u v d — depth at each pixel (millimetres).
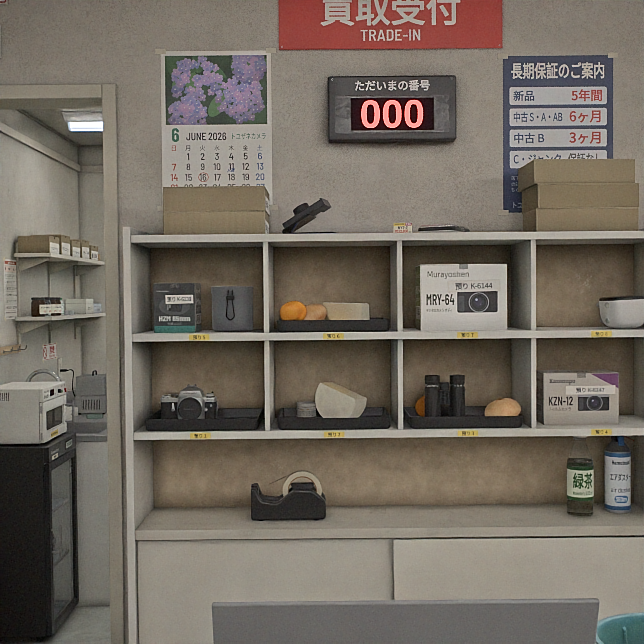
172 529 2182
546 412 2236
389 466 2414
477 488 2417
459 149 2402
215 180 2401
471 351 2406
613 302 2192
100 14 2389
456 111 2399
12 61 2392
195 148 2399
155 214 2404
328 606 851
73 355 5549
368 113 2352
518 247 2307
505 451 2414
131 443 2166
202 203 2185
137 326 2227
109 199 2393
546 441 2414
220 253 2397
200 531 2176
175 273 2398
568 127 2400
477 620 856
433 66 2395
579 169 2188
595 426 2204
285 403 2409
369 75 2396
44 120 4892
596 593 2179
